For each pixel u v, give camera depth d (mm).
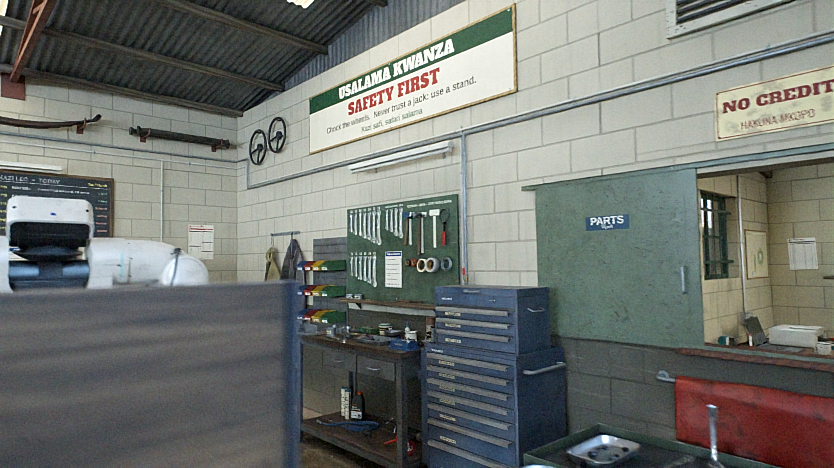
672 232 2743
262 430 378
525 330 2986
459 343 3259
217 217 6571
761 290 4975
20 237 953
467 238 3822
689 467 1584
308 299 5418
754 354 2459
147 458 327
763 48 2476
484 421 2973
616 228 2965
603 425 1901
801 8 2395
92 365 310
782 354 2382
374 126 4642
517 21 3545
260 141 6313
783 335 4345
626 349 2932
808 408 2234
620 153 2986
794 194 5070
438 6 4256
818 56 2345
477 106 3785
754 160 2506
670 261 2748
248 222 6498
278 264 5909
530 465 1600
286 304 397
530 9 3470
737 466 1591
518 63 3529
